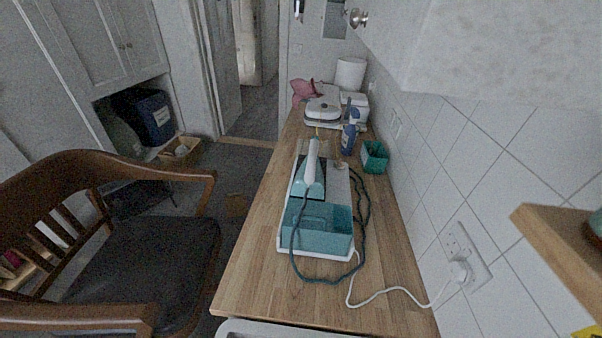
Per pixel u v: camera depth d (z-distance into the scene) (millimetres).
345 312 586
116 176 1071
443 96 693
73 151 919
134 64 1905
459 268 480
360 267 678
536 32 180
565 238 188
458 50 193
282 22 2002
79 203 1605
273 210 847
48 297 1326
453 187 588
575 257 175
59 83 1388
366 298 619
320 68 2222
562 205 332
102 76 1652
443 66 202
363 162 1112
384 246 762
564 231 194
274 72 5562
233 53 3009
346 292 628
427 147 751
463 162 562
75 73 1462
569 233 193
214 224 1219
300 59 2188
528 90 207
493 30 182
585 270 167
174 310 873
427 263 662
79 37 1466
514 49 189
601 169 293
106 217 1111
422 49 195
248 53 4411
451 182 599
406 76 210
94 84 1601
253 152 2760
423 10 190
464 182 549
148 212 1888
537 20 175
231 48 2921
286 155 1156
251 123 3387
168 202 1995
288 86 2365
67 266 1477
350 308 595
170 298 898
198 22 2142
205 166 2454
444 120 671
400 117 1033
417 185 786
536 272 356
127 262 981
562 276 181
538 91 207
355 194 962
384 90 1356
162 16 2077
